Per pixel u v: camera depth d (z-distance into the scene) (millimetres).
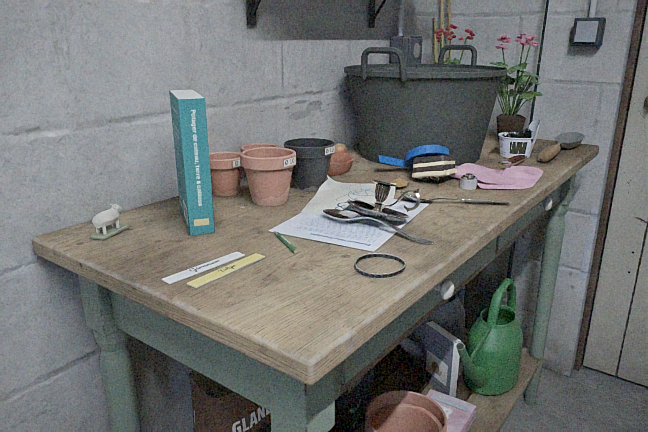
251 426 1001
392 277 669
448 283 811
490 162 1276
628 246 1715
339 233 814
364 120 1256
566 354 1852
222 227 845
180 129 756
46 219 827
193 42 985
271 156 996
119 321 829
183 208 862
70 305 886
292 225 849
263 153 992
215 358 695
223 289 638
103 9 836
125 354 881
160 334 764
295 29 1200
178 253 744
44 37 774
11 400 837
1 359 811
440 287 820
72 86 819
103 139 878
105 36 846
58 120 813
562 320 1829
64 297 875
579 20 1518
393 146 1220
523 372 1593
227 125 1091
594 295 1831
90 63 835
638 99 1593
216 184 998
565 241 1757
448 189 1052
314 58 1273
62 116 817
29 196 800
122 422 906
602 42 1535
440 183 1095
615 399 1749
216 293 628
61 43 794
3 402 828
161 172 983
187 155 770
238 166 990
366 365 716
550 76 1650
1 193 767
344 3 1326
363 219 876
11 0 730
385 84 1162
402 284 650
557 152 1309
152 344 786
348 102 1421
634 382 1833
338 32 1329
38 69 776
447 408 1376
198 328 593
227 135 1096
